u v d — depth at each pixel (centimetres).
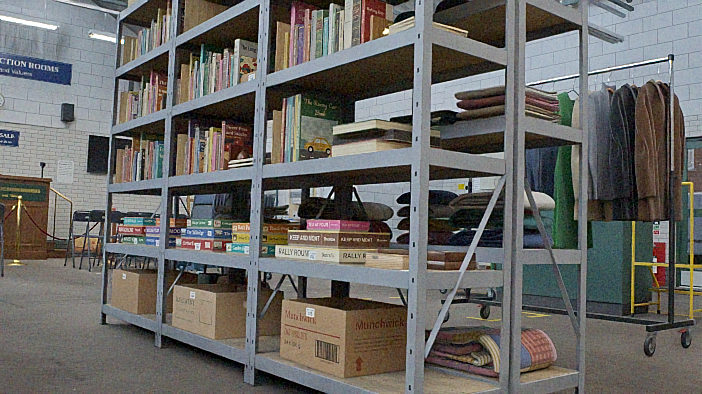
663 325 343.9
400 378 214.2
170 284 360.7
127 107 397.9
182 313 304.7
